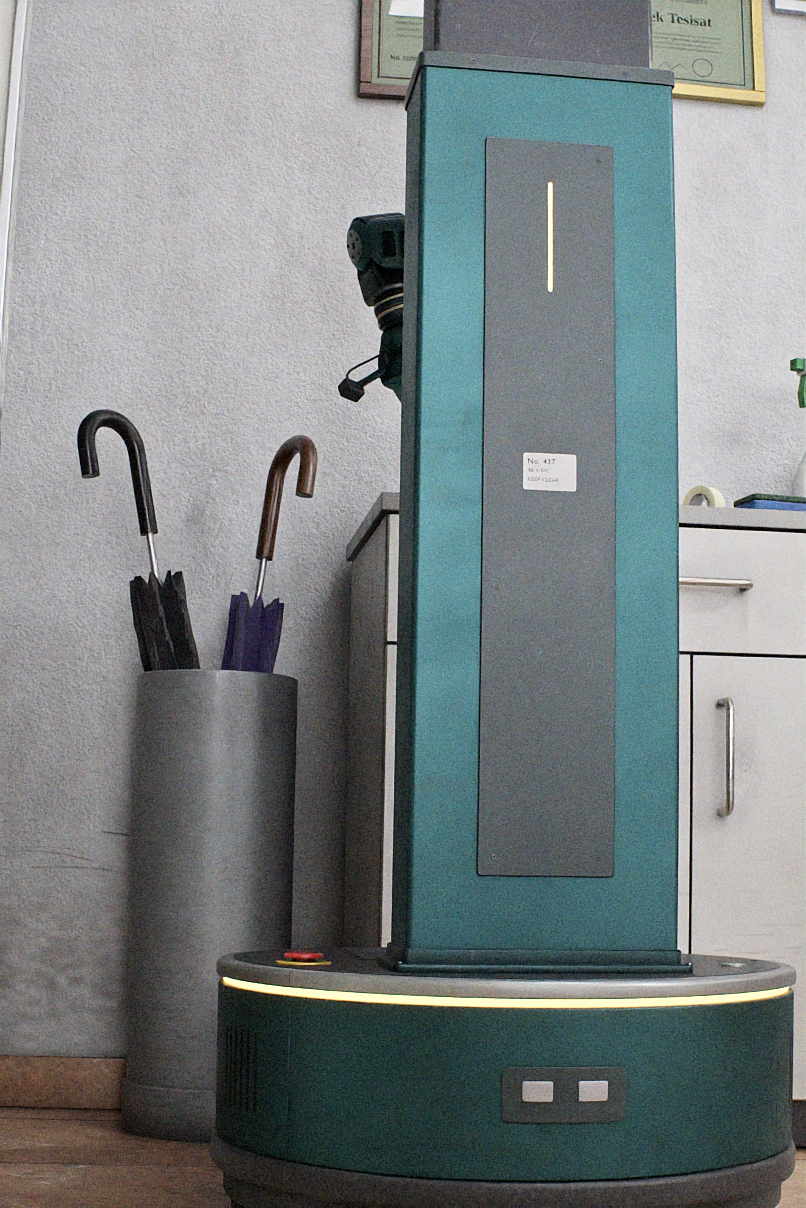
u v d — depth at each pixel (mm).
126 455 2491
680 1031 1450
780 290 2648
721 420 2608
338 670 2489
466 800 1527
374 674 2183
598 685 1551
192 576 2481
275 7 2607
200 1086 2130
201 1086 2130
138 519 2296
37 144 2534
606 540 1569
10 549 2454
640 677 1559
